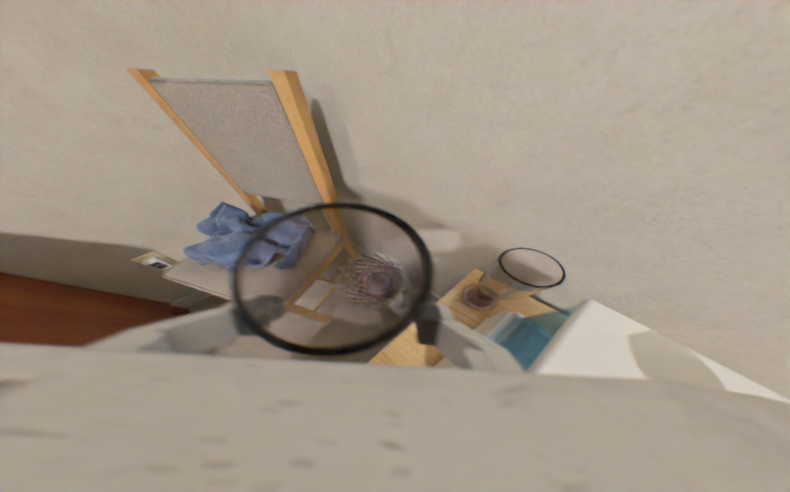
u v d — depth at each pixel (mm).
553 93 196
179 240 729
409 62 259
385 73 291
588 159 215
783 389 260
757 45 123
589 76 174
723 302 232
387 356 321
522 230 340
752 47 125
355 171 557
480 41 202
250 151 477
